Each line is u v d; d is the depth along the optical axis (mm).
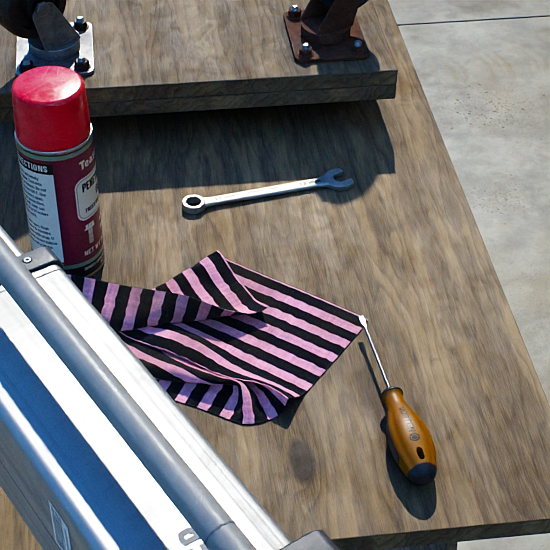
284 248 1222
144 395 613
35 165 1093
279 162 1327
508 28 2976
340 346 1120
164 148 1343
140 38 1368
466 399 1076
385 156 1338
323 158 1333
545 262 2345
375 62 1338
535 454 1031
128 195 1281
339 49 1349
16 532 966
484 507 990
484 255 1218
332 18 1341
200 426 1049
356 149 1346
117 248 1219
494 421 1058
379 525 975
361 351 1118
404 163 1329
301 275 1193
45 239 1148
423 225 1251
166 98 1314
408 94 1427
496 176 2542
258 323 1141
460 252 1221
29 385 617
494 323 1147
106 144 1347
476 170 2557
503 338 1133
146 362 1088
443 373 1099
